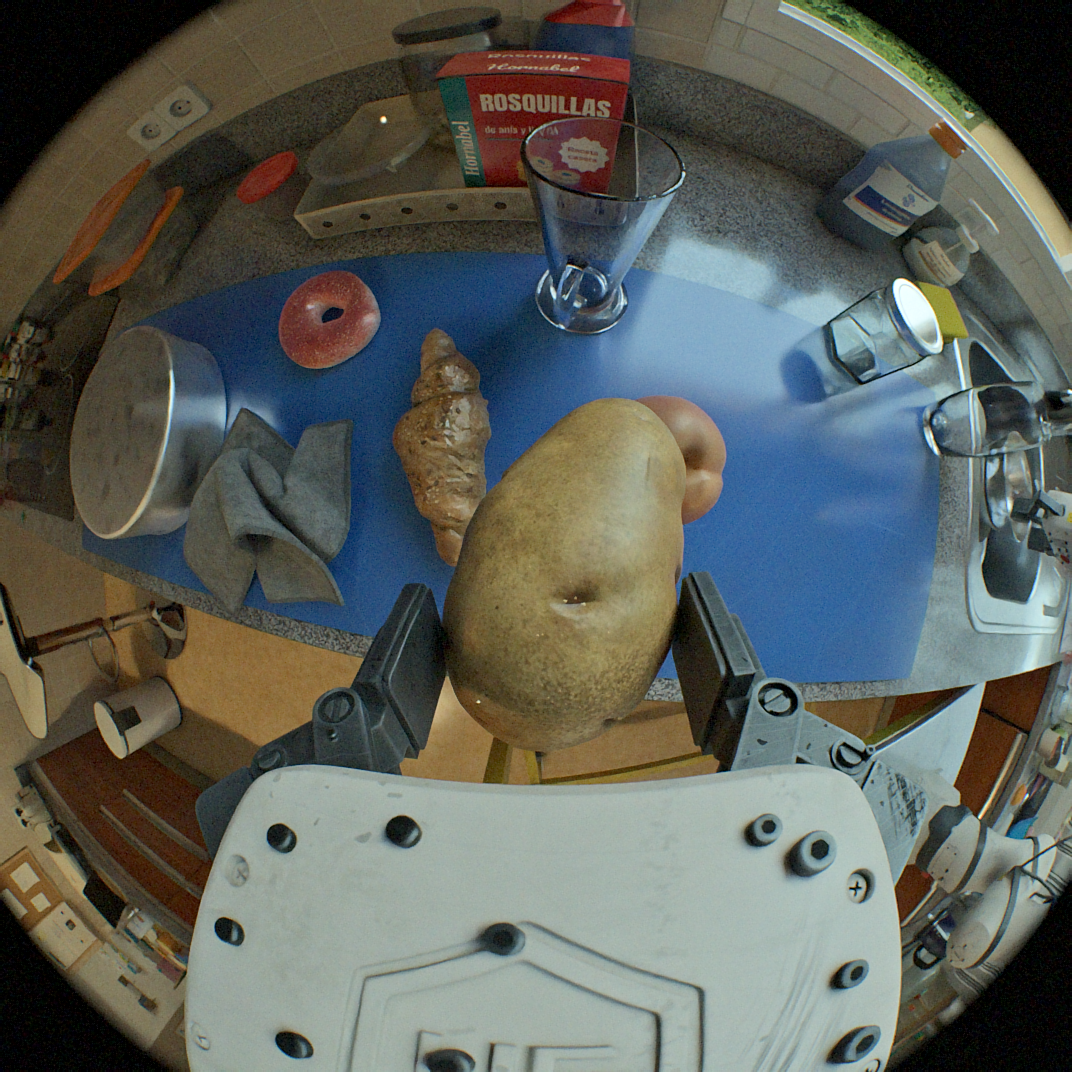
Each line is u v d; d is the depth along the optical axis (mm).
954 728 334
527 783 1209
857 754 54
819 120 134
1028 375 219
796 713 63
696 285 257
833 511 268
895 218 162
